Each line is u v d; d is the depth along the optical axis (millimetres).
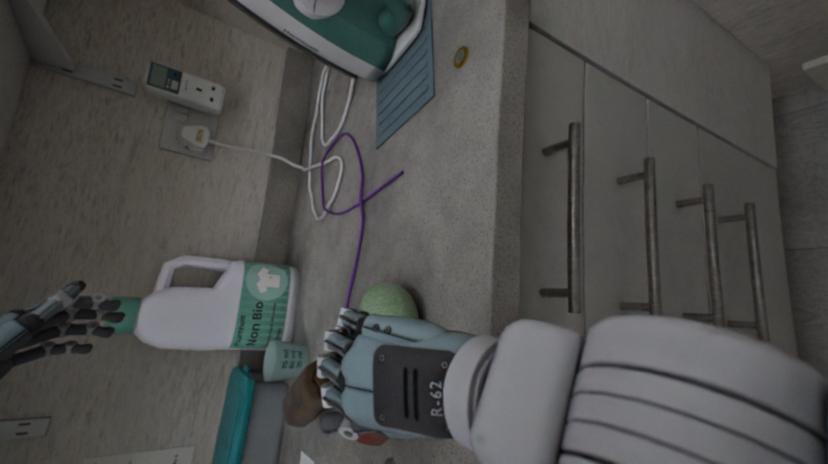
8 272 664
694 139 690
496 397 142
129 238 747
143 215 763
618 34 599
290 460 651
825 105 934
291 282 759
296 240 842
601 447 111
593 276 503
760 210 788
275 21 543
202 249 805
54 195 704
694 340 111
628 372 116
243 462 780
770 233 796
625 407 111
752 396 103
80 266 708
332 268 660
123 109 770
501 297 365
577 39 544
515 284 377
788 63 888
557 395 137
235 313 697
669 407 106
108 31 776
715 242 584
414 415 177
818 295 886
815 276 894
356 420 197
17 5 580
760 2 740
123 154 760
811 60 876
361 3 553
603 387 119
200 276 797
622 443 107
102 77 750
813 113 947
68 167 718
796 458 98
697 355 109
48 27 626
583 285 494
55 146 713
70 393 683
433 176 466
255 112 895
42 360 671
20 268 671
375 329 197
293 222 882
